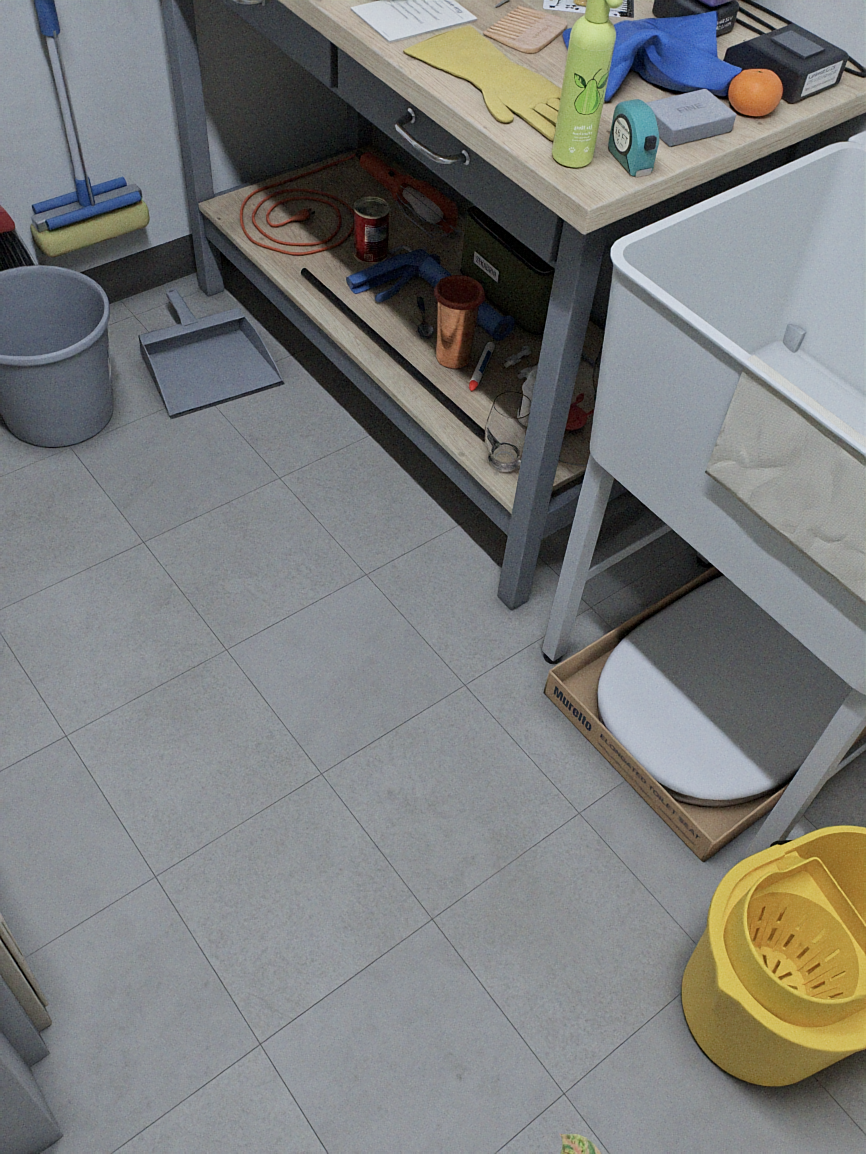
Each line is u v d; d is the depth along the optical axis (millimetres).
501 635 2046
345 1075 1559
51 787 1801
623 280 1347
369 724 1910
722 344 1254
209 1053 1566
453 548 2169
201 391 2394
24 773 1813
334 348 2207
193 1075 1547
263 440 2319
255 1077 1550
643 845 1804
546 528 1965
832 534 1254
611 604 2108
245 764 1848
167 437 2306
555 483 1955
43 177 2263
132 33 2182
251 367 2452
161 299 2581
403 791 1835
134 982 1619
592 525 1714
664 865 1785
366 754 1874
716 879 1776
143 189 2423
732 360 1260
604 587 2133
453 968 1660
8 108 2130
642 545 1931
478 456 1984
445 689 1965
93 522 2151
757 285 1620
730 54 1552
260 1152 1494
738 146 1444
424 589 2101
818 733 1888
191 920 1680
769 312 1694
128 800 1794
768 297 1663
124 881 1711
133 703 1907
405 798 1828
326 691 1946
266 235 2341
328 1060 1570
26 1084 1354
